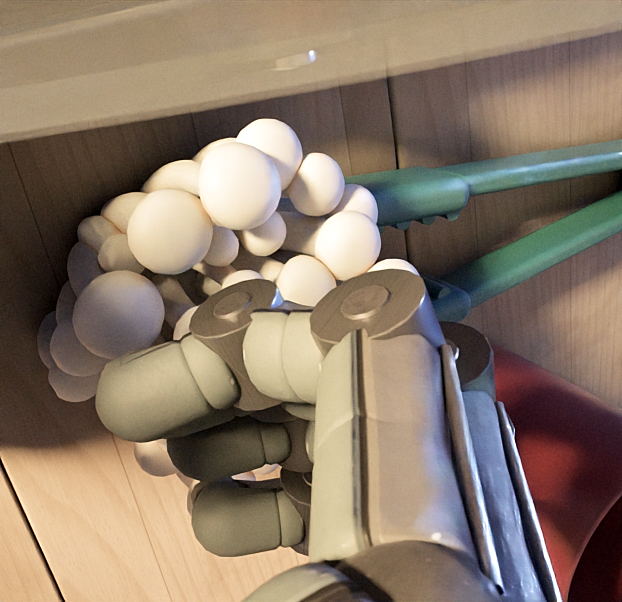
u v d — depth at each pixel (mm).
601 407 267
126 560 264
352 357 87
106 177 216
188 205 171
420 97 263
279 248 212
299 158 191
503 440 111
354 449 74
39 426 231
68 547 251
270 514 152
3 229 207
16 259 211
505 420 114
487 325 319
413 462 73
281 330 102
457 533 67
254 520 152
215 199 170
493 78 277
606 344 368
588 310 351
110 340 171
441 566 61
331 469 74
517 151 295
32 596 250
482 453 102
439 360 92
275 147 185
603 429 252
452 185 246
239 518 151
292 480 156
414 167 263
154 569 272
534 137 297
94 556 257
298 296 185
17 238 209
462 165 270
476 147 284
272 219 189
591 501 233
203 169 172
